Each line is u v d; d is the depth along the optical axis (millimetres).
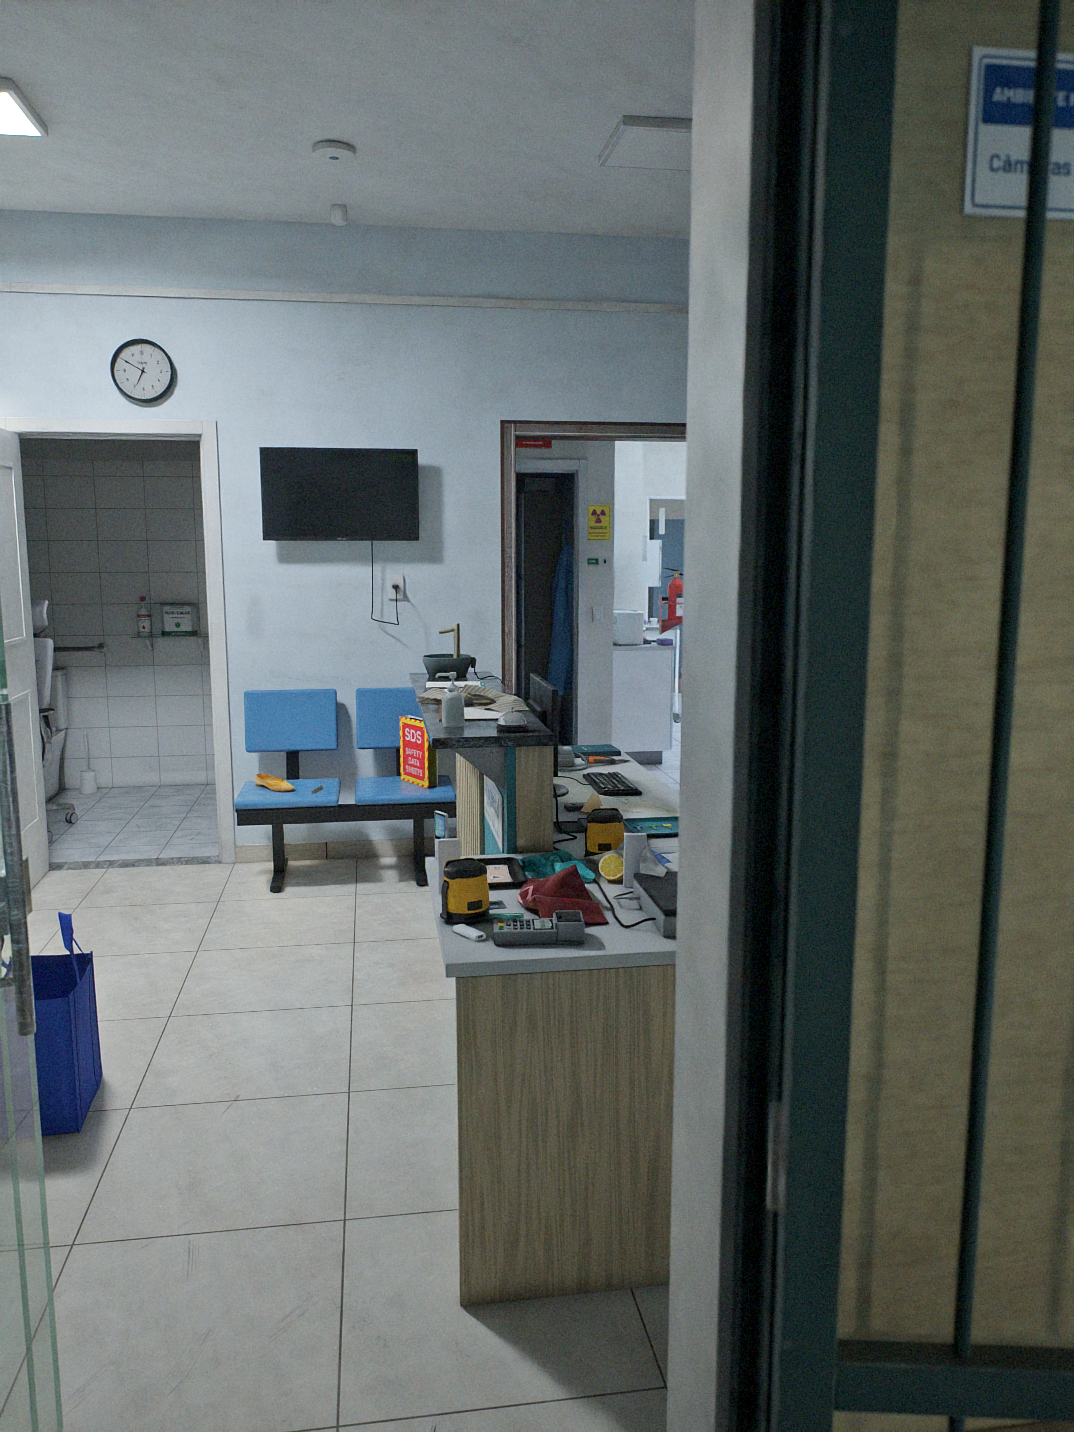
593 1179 2199
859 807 783
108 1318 2166
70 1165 2706
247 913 4585
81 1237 2422
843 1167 826
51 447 6675
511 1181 2172
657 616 12757
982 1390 849
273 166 4218
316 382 5048
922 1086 939
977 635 883
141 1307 2197
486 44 3204
